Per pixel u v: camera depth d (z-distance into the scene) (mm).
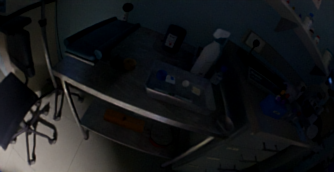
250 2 536
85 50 289
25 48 307
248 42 632
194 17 686
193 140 721
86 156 732
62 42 927
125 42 611
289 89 617
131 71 469
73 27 817
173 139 774
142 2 666
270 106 352
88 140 828
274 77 575
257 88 515
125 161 833
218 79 574
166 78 488
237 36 703
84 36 334
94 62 302
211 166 668
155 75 500
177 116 394
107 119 728
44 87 926
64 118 849
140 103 380
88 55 286
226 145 449
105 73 414
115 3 680
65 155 653
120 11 717
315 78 668
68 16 748
